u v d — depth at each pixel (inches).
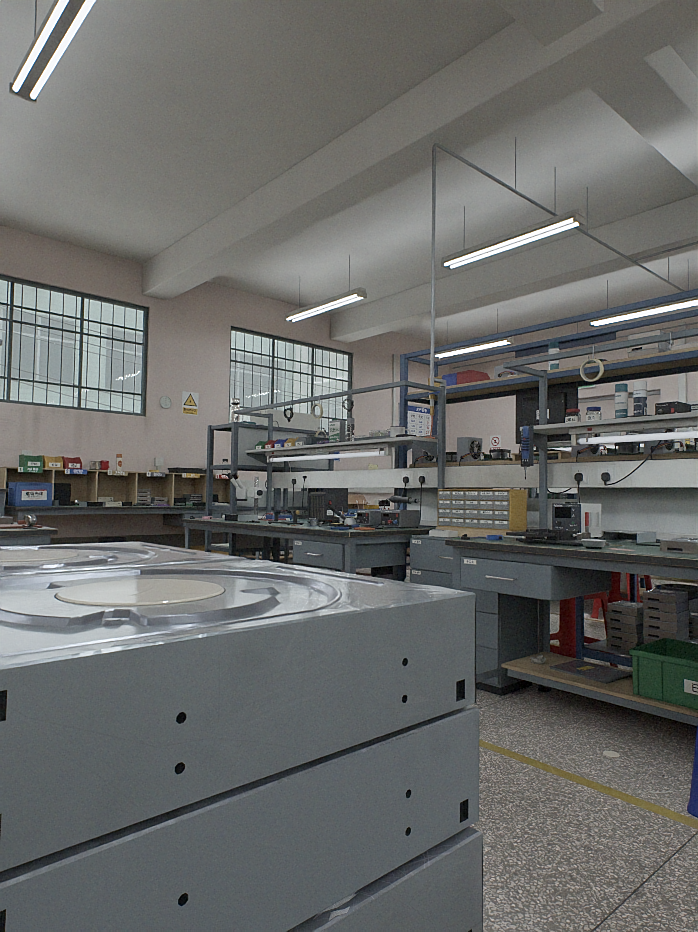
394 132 151.58
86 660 5.30
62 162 183.54
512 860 62.39
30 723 5.00
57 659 5.15
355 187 168.60
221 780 6.14
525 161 179.27
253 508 188.42
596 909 55.25
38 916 4.96
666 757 87.97
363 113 157.85
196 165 183.85
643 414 104.91
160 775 5.72
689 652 98.74
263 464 192.23
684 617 113.54
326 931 6.76
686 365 118.44
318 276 274.77
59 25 107.29
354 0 122.29
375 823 7.48
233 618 7.27
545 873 60.35
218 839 6.05
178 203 207.94
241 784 6.29
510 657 114.58
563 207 207.12
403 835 7.80
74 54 138.54
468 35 131.06
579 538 93.04
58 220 222.50
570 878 59.64
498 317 333.34
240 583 9.50
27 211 215.86
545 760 86.20
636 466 108.56
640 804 74.22
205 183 194.34
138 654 5.61
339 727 7.18
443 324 348.11
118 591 8.37
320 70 142.27
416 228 224.50
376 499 339.65
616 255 215.84
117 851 5.39
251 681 6.40
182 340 273.92
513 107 133.51
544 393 120.48
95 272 249.38
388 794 7.64
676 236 201.28
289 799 6.63
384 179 164.17
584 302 306.31
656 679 91.08
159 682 5.73
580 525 103.76
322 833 6.93
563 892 57.52
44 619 6.78
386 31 130.21
